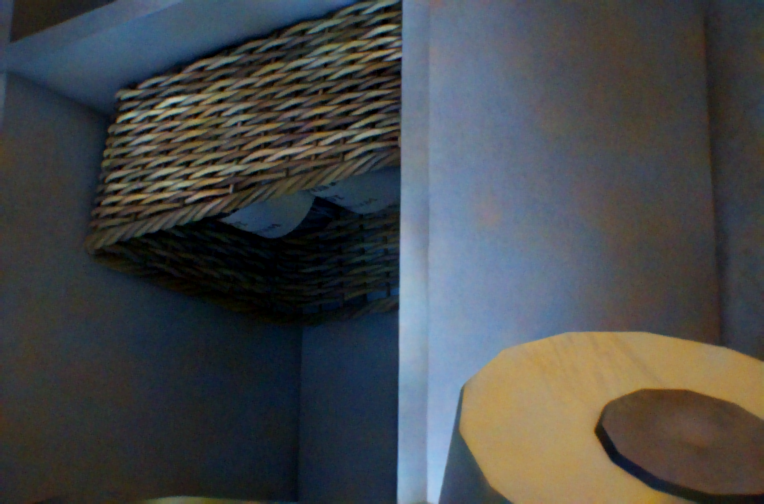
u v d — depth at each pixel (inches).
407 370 36.46
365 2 44.01
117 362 49.94
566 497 3.21
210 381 52.89
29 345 47.43
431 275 36.90
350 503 53.64
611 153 44.38
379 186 48.02
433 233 37.27
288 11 45.08
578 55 44.00
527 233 40.34
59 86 49.75
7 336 46.87
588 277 42.20
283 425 55.19
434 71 38.55
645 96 46.53
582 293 41.81
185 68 47.98
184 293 51.17
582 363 3.69
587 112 43.79
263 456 54.14
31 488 46.50
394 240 52.81
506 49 41.22
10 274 47.39
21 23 49.55
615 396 3.58
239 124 45.34
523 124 41.17
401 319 36.94
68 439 47.88
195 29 46.15
